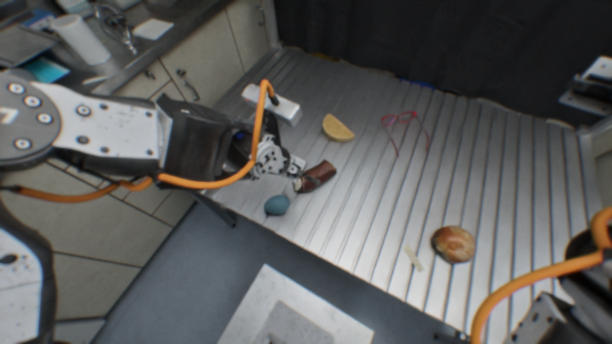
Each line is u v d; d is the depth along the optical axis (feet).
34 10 2.868
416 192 2.275
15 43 2.470
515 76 2.569
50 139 0.493
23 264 0.471
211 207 3.585
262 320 2.482
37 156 0.498
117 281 3.598
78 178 2.631
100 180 2.800
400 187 2.344
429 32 2.584
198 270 4.196
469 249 1.799
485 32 2.354
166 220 4.092
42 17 2.782
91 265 3.101
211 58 3.674
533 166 2.413
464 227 2.079
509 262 1.919
